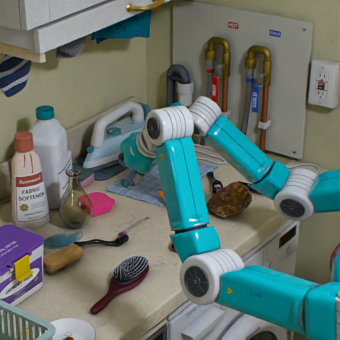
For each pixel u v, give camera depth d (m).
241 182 2.364
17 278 1.893
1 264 1.869
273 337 2.446
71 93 2.492
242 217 2.243
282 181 2.008
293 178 2.013
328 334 1.407
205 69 2.561
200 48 2.541
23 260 1.890
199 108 1.967
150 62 2.705
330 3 2.237
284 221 2.287
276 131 2.490
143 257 2.044
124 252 2.126
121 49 2.604
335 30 2.259
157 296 1.962
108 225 2.240
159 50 2.662
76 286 2.011
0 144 2.336
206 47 2.526
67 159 2.312
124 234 2.140
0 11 1.852
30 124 2.402
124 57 2.626
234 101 2.541
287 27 2.329
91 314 1.915
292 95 2.406
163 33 2.625
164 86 2.708
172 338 2.065
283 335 2.461
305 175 2.011
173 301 1.970
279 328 2.424
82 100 2.539
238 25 2.424
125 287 1.972
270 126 2.496
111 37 2.314
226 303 1.567
